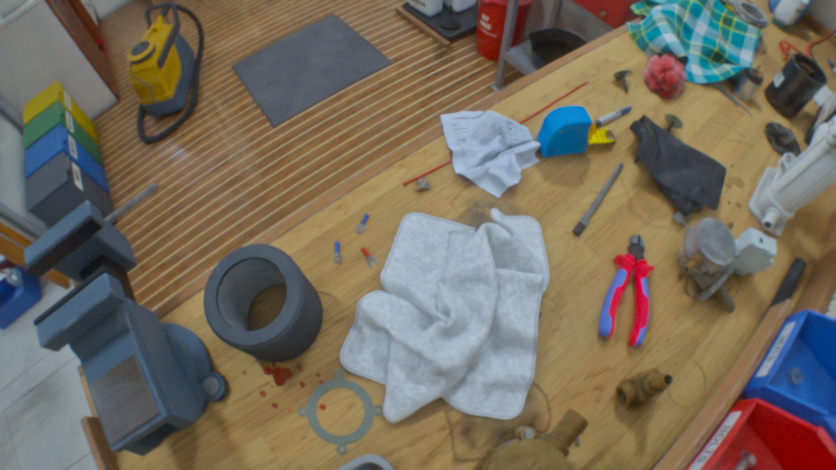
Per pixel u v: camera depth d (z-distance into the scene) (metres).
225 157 1.735
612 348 0.471
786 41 0.782
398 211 0.564
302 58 2.013
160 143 1.796
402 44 2.042
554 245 0.537
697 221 0.548
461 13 2.115
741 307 0.483
